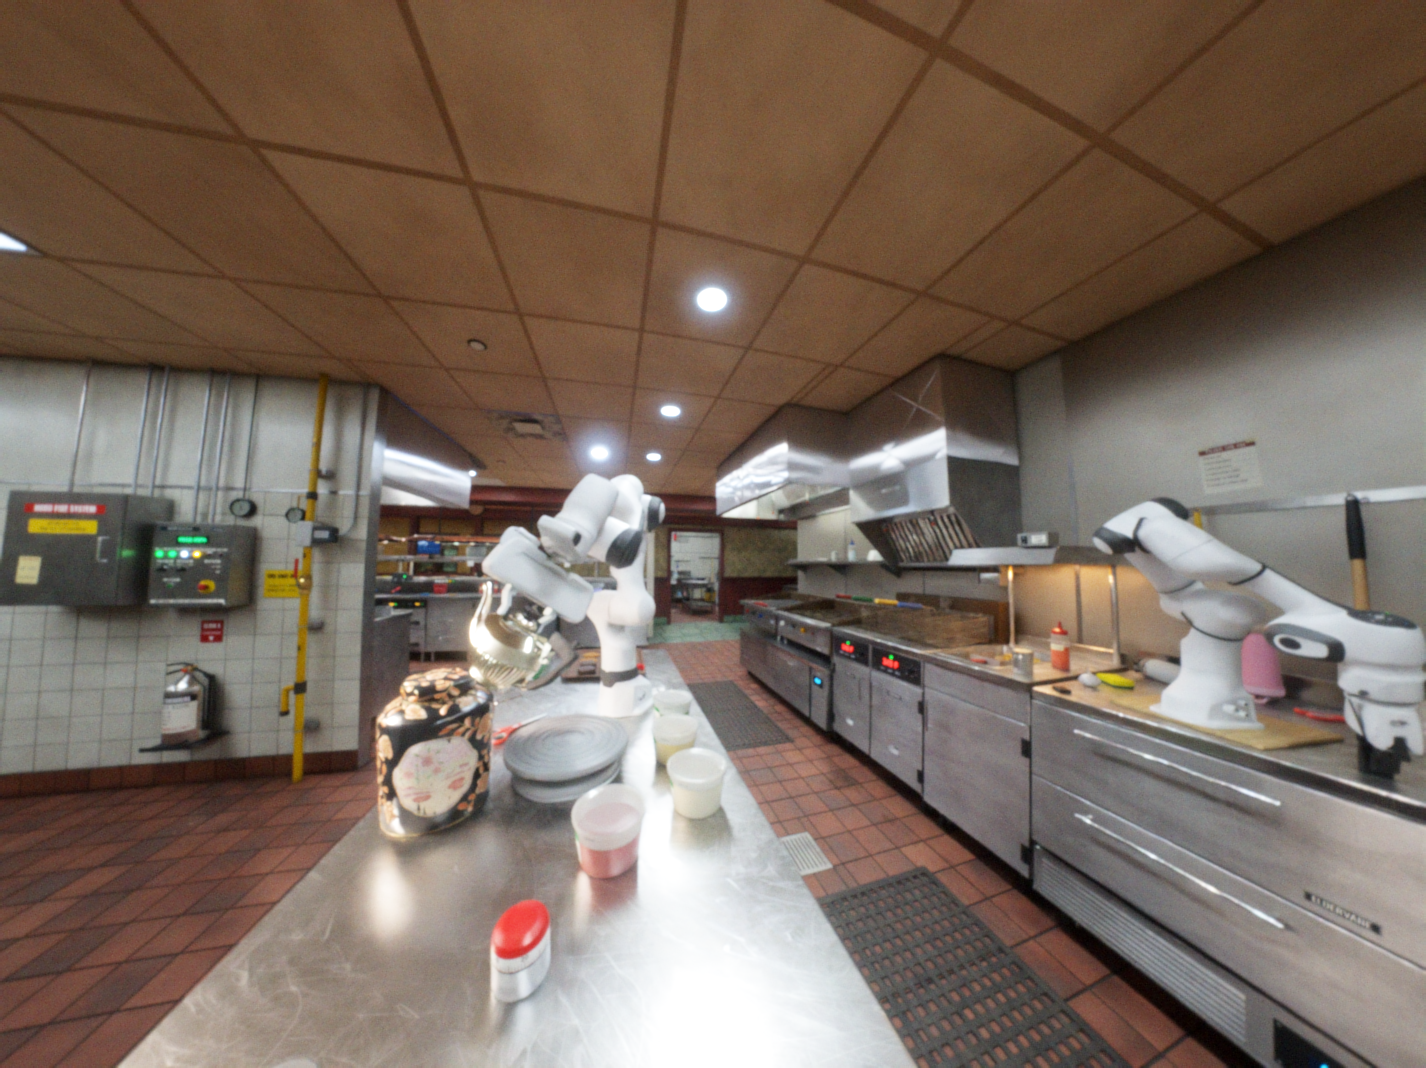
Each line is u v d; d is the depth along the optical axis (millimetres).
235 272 1279
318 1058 280
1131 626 1497
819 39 707
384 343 1780
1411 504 900
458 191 1029
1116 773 977
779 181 1015
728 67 757
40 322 1481
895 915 1221
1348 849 624
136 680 1797
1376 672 607
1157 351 1416
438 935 392
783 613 3200
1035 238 1159
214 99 769
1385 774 638
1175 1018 886
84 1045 786
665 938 400
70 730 1707
